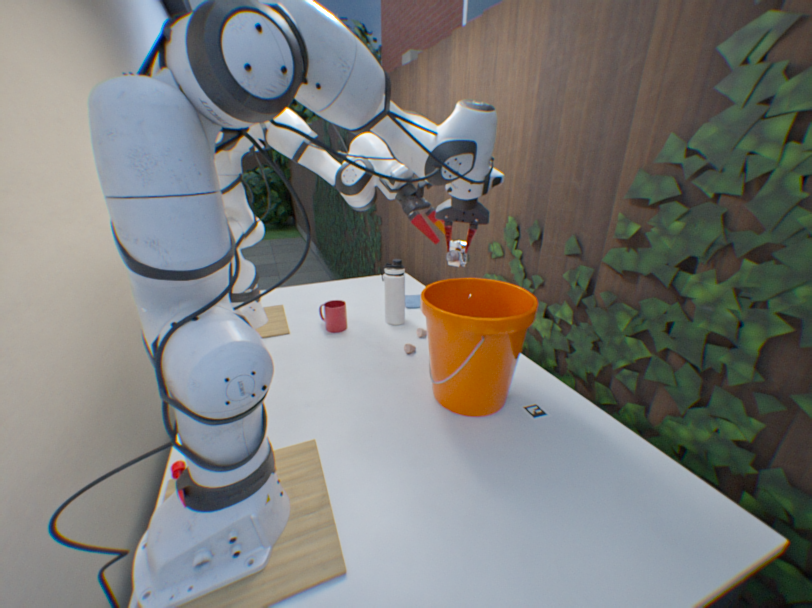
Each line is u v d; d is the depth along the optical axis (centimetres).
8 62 72.5
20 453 60.0
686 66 63.5
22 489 59.3
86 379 83.7
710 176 61.3
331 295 156.9
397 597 47.9
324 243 444.1
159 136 32.5
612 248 80.2
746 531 55.9
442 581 49.6
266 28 31.4
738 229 59.4
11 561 54.9
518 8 97.8
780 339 56.5
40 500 63.0
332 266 414.2
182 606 46.3
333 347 112.7
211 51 29.8
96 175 105.8
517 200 108.9
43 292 72.6
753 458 61.2
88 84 109.9
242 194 110.8
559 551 53.3
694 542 54.4
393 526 57.2
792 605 60.5
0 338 59.5
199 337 37.0
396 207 201.8
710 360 65.2
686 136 64.2
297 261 507.5
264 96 33.2
